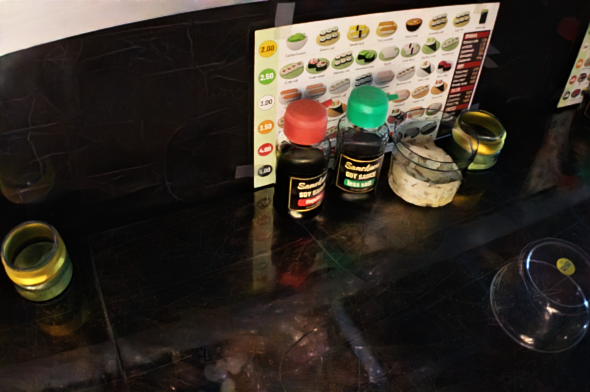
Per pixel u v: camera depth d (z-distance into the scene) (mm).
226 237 598
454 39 627
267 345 502
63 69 443
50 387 437
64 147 500
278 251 589
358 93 567
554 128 817
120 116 509
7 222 524
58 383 442
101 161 534
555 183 714
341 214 638
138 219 616
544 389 478
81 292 523
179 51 490
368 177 619
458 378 487
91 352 473
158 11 430
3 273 524
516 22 670
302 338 511
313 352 501
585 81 836
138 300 525
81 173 532
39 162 496
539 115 858
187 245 584
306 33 529
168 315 516
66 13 389
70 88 460
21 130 461
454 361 501
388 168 706
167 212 630
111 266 552
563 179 723
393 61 610
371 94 568
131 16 421
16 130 458
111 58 460
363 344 511
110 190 566
